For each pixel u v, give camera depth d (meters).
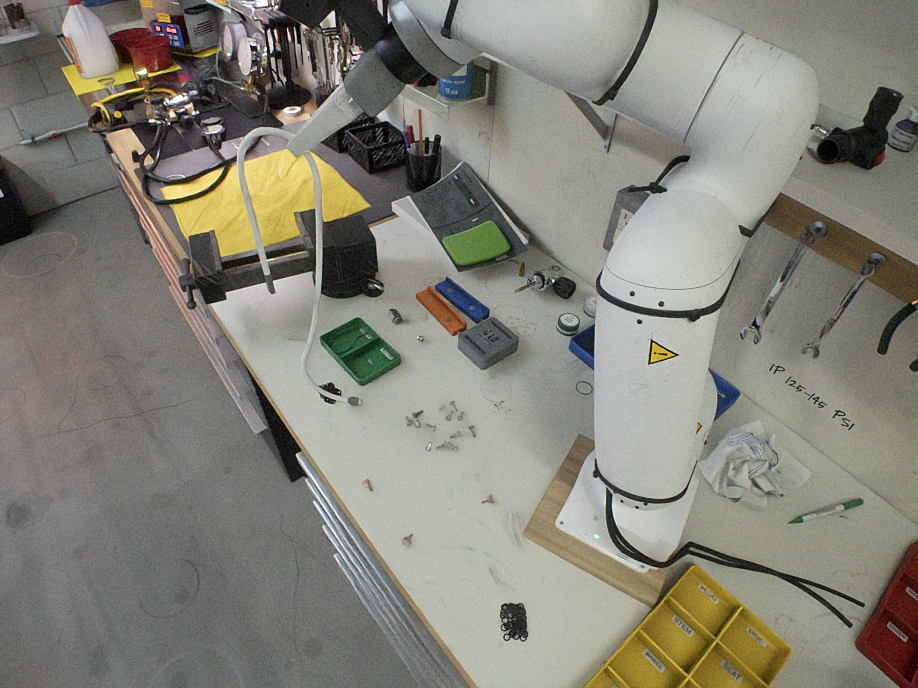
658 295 0.309
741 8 0.611
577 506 0.659
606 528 0.620
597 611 0.619
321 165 1.343
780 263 0.723
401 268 1.065
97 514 1.602
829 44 0.553
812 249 0.678
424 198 1.191
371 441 0.777
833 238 0.632
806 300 0.715
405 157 1.349
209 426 1.865
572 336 0.949
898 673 0.543
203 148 1.402
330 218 1.165
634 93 0.333
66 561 1.486
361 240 0.943
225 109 1.593
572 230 1.031
